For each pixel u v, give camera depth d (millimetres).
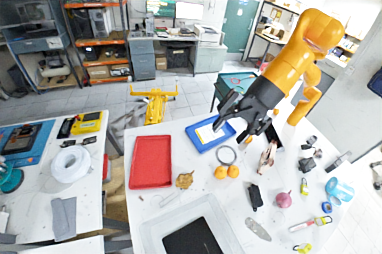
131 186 471
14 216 234
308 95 813
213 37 2414
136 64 1979
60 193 368
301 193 580
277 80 254
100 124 651
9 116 1034
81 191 406
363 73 1360
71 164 465
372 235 934
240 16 2924
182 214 445
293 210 518
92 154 532
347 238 934
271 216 491
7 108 1088
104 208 610
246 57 3807
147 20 1674
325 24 227
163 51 2686
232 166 601
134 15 2021
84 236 510
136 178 501
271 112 1043
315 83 661
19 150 393
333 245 891
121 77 2039
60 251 240
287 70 250
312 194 587
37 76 1425
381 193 1349
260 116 295
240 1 2683
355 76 1448
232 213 482
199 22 2600
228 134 794
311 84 673
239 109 289
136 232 360
